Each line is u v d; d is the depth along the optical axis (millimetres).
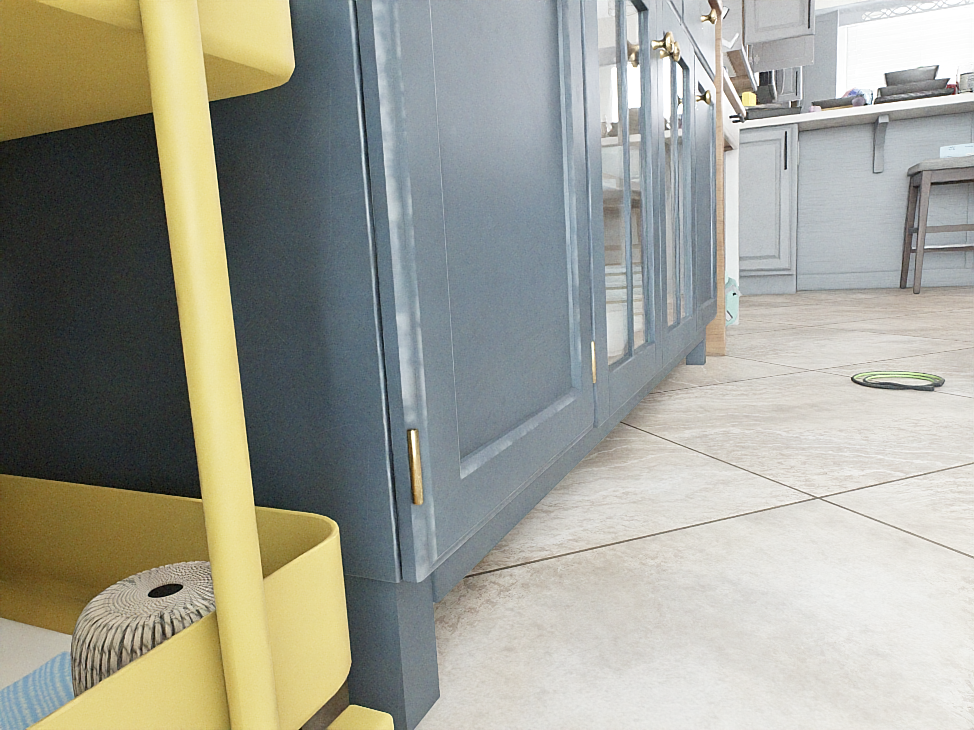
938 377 1414
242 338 440
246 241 425
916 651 509
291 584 305
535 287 594
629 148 873
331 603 332
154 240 457
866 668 493
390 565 421
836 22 6187
